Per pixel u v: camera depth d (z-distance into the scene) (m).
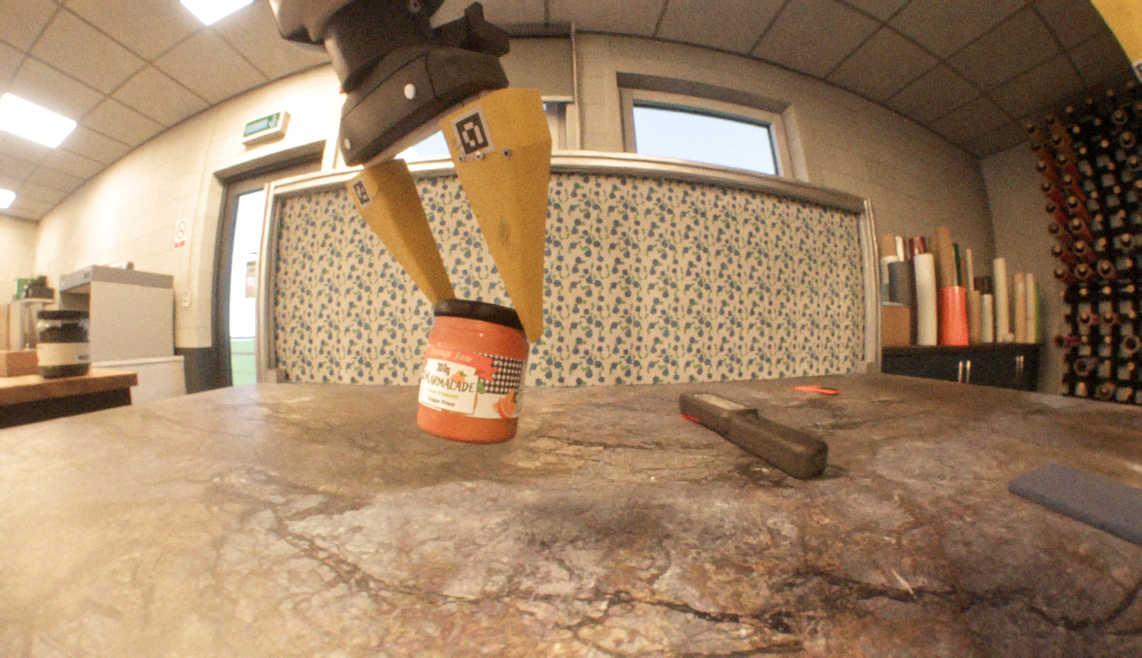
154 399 1.070
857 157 1.303
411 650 0.085
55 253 1.216
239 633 0.069
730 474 0.234
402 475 0.241
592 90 1.280
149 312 1.062
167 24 0.581
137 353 0.990
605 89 1.280
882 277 1.211
